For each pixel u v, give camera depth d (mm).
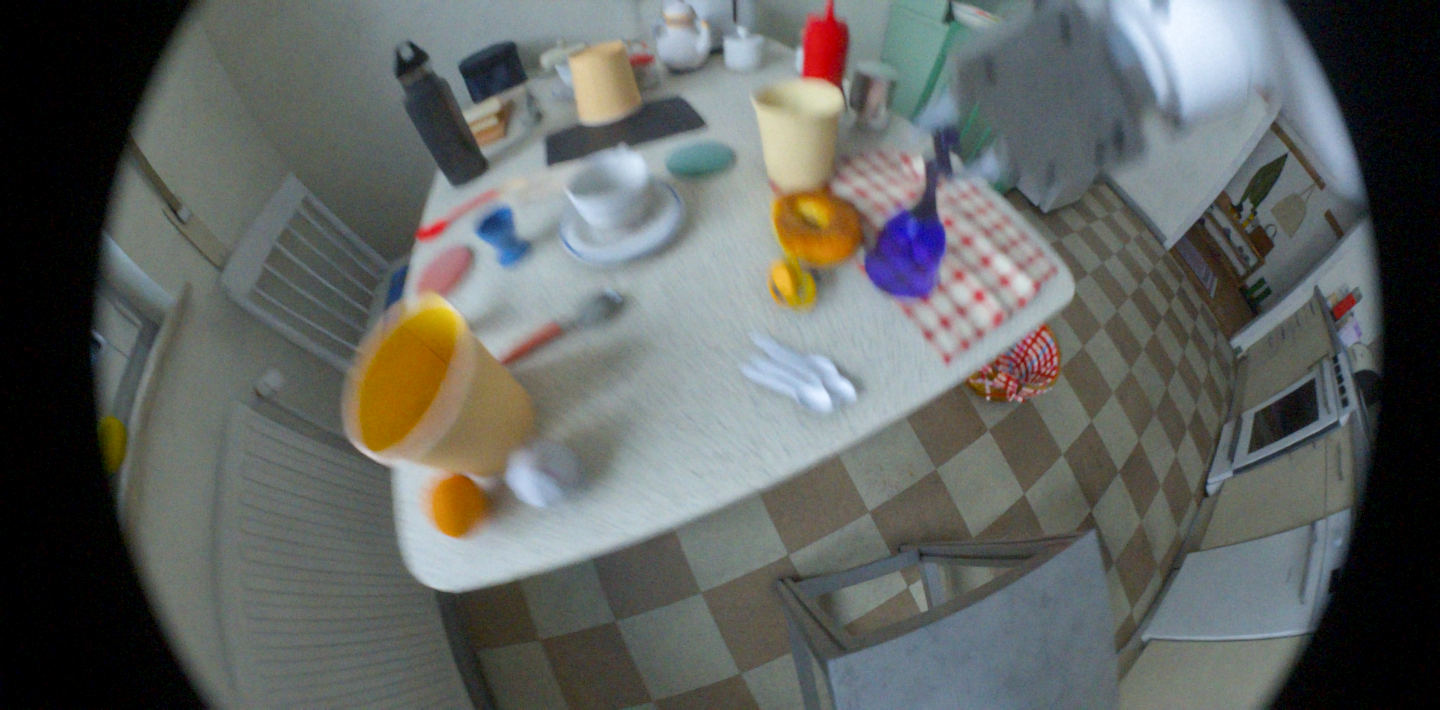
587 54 448
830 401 263
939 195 404
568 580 801
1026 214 1535
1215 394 954
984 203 402
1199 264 1497
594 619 752
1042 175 164
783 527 885
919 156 420
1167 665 290
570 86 561
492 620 716
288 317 477
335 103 459
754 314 315
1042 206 1489
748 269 340
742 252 351
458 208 416
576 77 437
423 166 774
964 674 236
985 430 993
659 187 379
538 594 773
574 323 313
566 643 710
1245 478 481
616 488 243
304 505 350
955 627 265
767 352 297
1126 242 1508
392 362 198
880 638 284
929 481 928
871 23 967
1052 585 269
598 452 256
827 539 865
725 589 806
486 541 217
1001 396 991
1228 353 1078
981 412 1023
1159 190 1430
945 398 1052
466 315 321
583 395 279
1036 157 158
